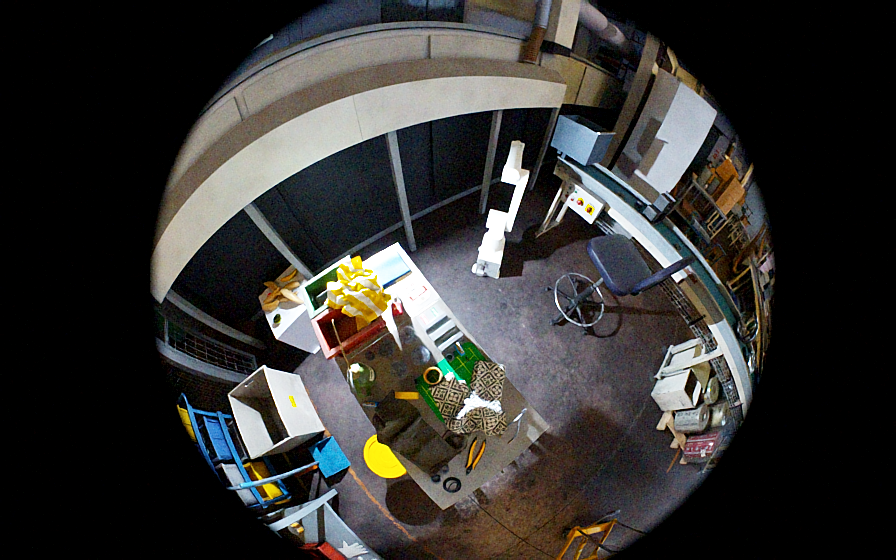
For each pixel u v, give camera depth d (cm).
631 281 99.0
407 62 70.9
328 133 70.2
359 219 153.8
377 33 56.1
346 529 58.7
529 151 224.7
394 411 56.6
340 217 139.8
